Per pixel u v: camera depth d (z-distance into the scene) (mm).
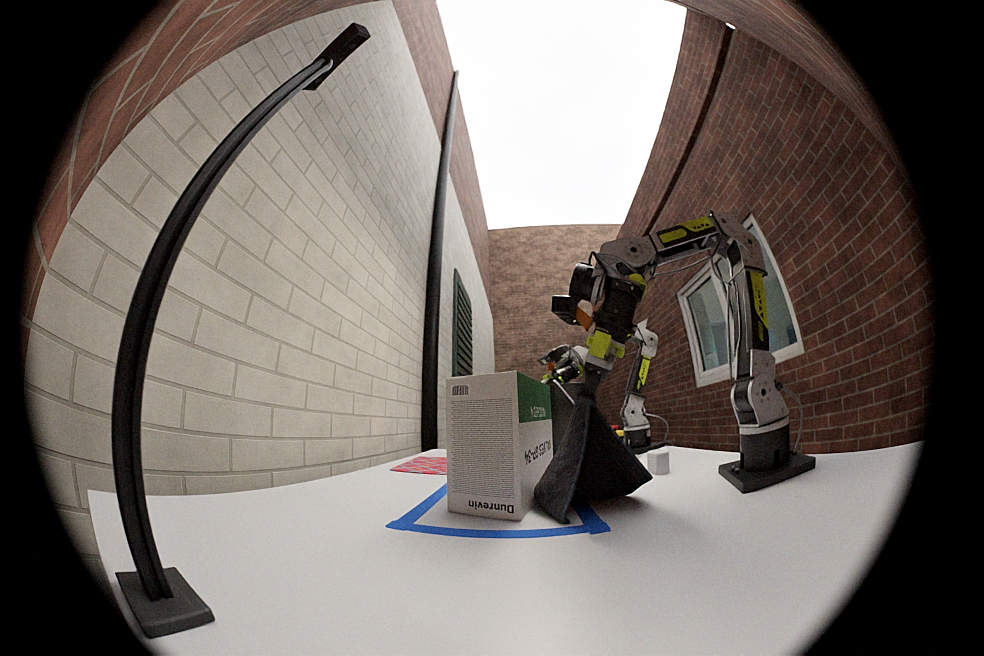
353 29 153
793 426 709
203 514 139
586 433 341
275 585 96
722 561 93
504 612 116
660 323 2583
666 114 1527
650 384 2862
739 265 305
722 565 88
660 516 227
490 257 6992
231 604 50
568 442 359
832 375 457
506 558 203
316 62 160
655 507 260
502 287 6645
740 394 265
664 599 86
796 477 131
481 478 348
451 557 206
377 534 245
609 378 4475
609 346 357
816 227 488
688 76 981
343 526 249
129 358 52
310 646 51
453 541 246
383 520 293
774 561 50
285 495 304
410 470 655
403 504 374
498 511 321
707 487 258
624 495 342
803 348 706
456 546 233
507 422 358
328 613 88
